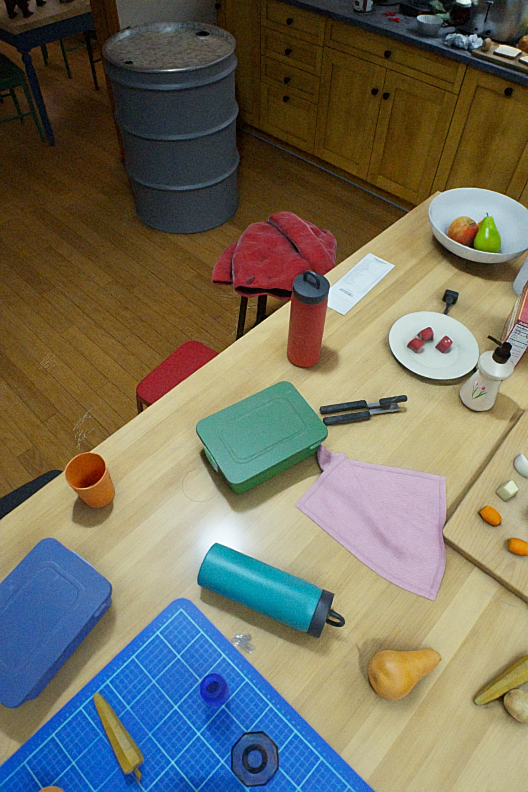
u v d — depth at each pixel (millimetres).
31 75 3040
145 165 2571
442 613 828
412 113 2571
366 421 1048
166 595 839
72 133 3527
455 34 2238
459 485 966
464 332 1177
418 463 992
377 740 722
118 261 2716
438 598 842
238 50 3099
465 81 2286
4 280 2619
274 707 743
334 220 2958
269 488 957
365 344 1172
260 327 1197
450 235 1347
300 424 952
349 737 724
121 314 2484
